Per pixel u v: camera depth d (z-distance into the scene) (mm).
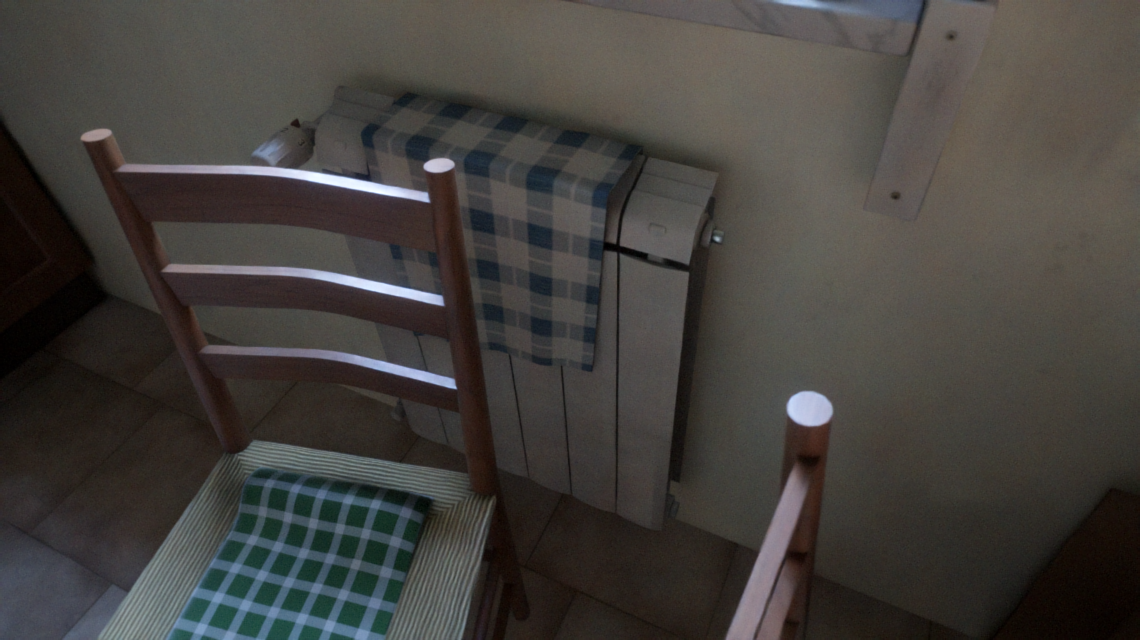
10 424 1539
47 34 1160
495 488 879
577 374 943
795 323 884
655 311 796
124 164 688
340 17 869
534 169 743
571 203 734
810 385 946
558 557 1293
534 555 1298
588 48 751
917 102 592
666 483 1037
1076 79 578
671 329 807
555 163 747
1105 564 863
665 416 924
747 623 374
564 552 1300
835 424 976
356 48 891
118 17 1052
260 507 854
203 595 796
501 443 1167
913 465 964
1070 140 610
